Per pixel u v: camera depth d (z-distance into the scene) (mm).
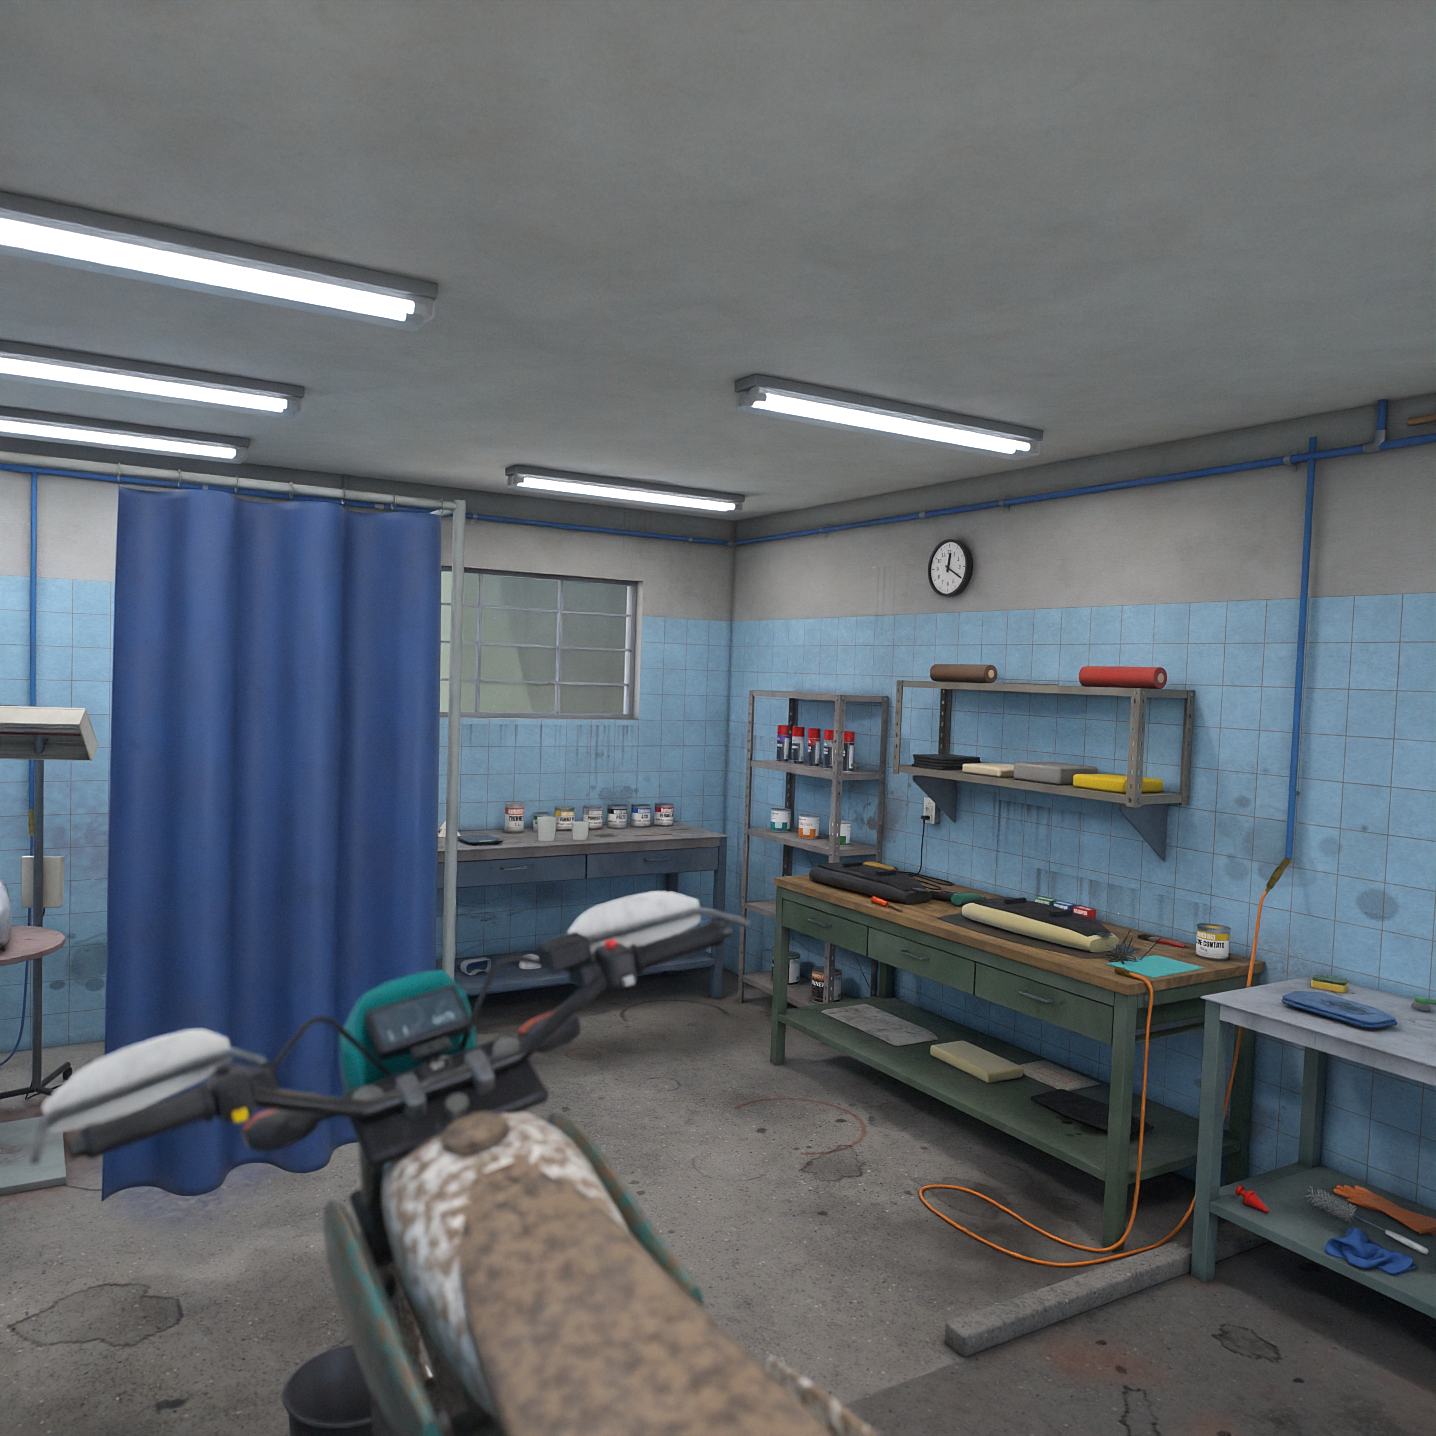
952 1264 3474
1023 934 4130
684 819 6745
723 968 6883
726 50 1682
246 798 3393
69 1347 2906
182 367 3640
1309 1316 3253
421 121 1935
